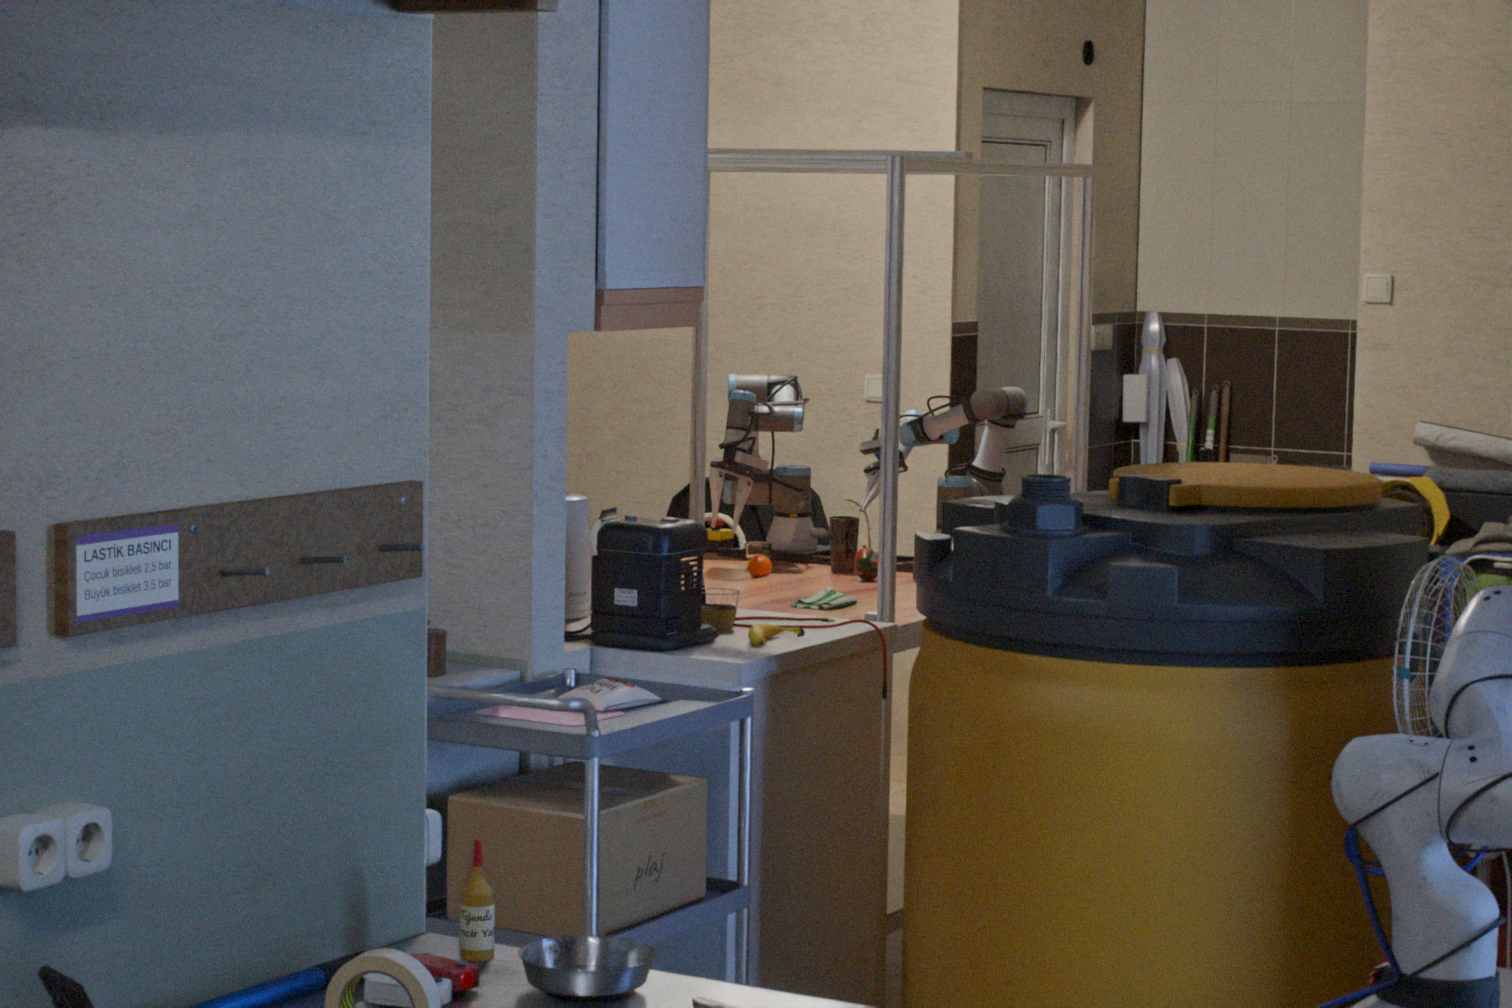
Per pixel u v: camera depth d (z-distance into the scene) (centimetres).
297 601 323.8
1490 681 321.3
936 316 886.0
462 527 555.7
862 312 898.1
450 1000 315.6
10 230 281.9
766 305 914.3
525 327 545.1
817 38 898.1
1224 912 506.9
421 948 339.6
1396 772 314.9
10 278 282.3
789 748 574.7
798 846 580.6
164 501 303.7
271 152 314.7
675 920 516.3
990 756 519.7
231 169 309.3
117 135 293.9
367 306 331.1
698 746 558.2
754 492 743.5
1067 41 944.9
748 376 744.7
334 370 326.7
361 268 329.6
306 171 320.1
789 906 579.1
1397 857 315.4
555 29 543.2
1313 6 968.4
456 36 547.4
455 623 558.3
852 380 901.7
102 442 295.0
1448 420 811.9
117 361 296.1
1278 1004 510.6
